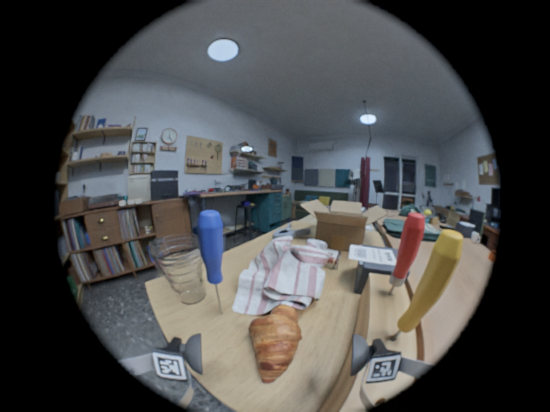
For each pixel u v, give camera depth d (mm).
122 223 721
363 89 1396
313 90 1764
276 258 302
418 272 190
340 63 978
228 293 229
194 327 128
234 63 1082
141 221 1132
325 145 3877
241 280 226
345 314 168
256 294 220
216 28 381
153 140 1142
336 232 425
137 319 360
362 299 171
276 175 3779
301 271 229
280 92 1904
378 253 242
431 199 2132
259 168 3126
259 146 3026
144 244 1155
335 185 4027
